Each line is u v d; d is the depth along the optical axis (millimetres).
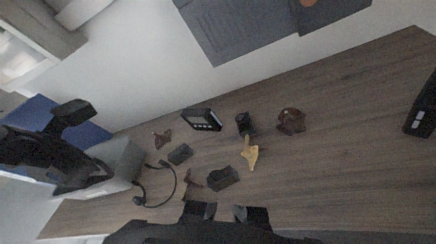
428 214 257
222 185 409
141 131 793
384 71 422
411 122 296
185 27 494
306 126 425
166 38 521
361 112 385
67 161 287
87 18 463
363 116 378
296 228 318
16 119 629
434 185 272
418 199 270
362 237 419
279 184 370
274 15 283
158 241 119
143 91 689
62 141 295
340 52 526
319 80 496
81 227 575
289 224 319
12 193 1451
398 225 262
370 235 389
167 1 447
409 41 443
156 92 690
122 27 503
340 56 516
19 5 420
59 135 290
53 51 447
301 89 507
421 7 445
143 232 107
